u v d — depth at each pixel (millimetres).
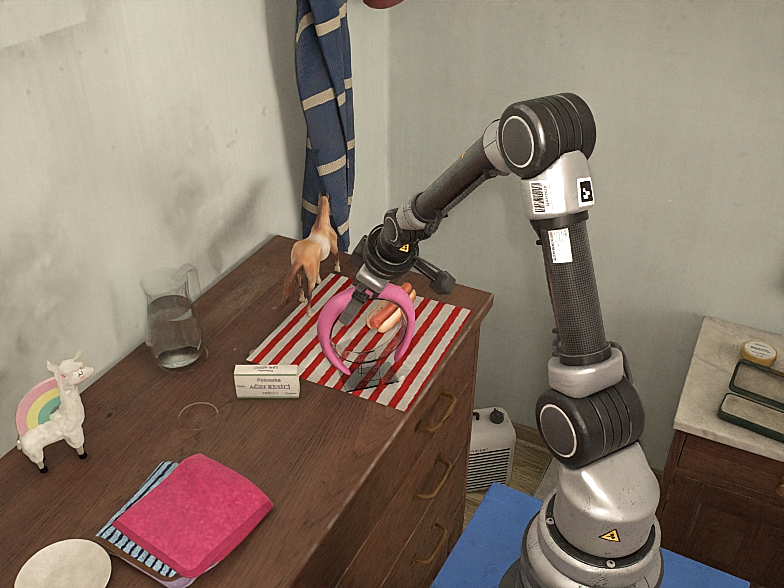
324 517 1007
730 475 1559
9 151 987
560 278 663
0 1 918
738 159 1620
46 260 1091
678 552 1731
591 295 665
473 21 1730
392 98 1926
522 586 781
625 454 702
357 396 1200
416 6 1772
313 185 1620
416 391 1209
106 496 1032
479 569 920
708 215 1712
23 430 1029
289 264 1513
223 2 1289
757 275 1730
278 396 1192
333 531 1009
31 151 1019
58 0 993
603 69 1653
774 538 1595
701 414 1543
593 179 1793
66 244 1117
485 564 926
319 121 1492
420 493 1372
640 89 1639
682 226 1753
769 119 1551
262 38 1412
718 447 1537
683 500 1647
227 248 1486
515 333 2129
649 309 1900
